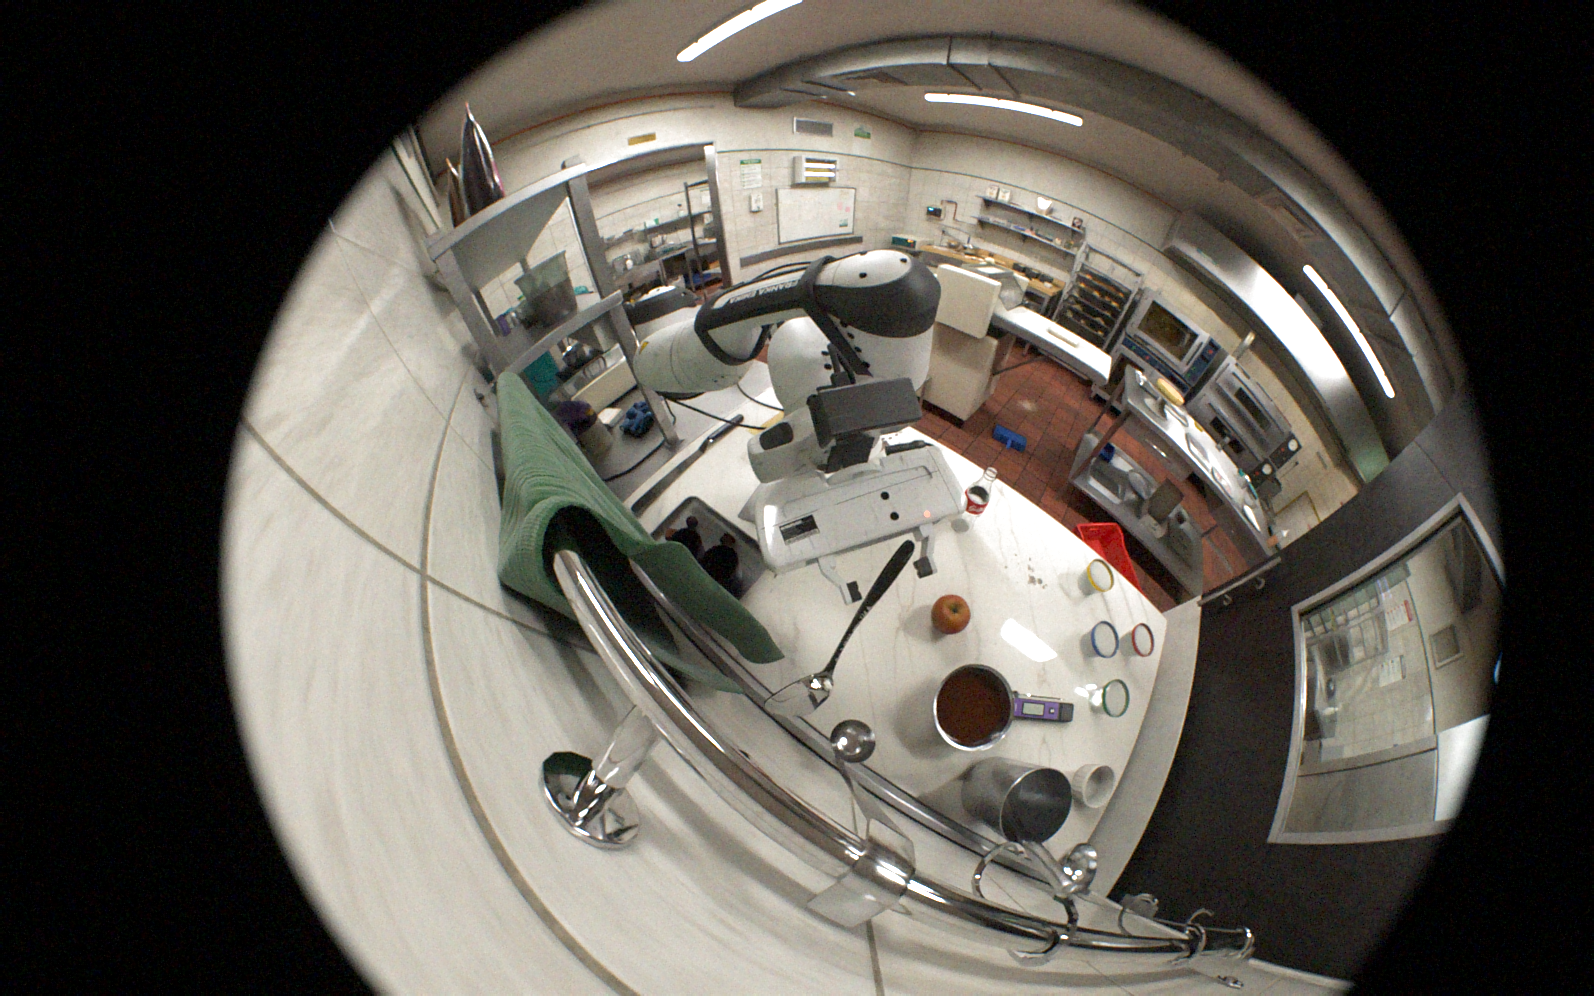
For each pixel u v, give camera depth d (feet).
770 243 5.640
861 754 1.055
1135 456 7.394
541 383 3.076
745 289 0.713
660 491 2.118
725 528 2.008
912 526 0.934
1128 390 3.617
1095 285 6.066
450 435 0.250
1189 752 1.264
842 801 0.850
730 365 0.974
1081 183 2.844
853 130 2.835
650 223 6.474
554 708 0.245
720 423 2.431
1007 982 0.168
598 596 0.250
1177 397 2.933
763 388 2.651
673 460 2.247
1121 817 1.468
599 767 0.184
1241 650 1.211
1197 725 1.334
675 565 0.484
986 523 2.153
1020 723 1.622
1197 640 1.787
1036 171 3.307
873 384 0.602
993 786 1.182
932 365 5.744
